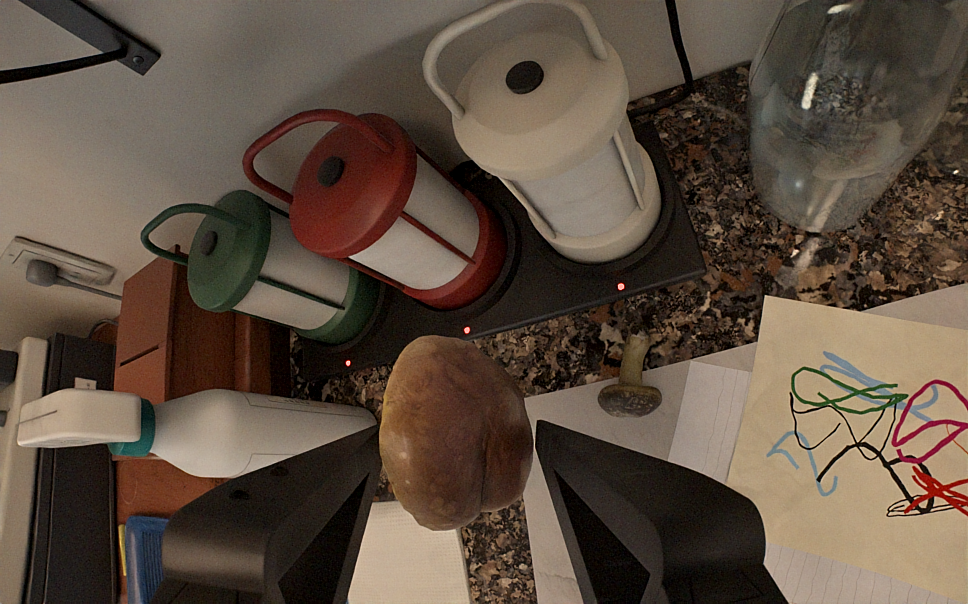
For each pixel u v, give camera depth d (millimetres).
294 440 298
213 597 61
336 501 97
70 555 422
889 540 198
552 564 291
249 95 293
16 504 396
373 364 389
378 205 236
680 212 295
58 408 178
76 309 559
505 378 140
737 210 287
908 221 229
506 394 132
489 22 268
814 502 223
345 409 359
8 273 435
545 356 331
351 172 243
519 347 342
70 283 442
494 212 365
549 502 303
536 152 198
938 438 198
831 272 249
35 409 192
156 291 384
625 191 250
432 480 111
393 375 120
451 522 115
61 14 194
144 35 225
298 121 206
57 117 261
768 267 270
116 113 274
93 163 313
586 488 98
